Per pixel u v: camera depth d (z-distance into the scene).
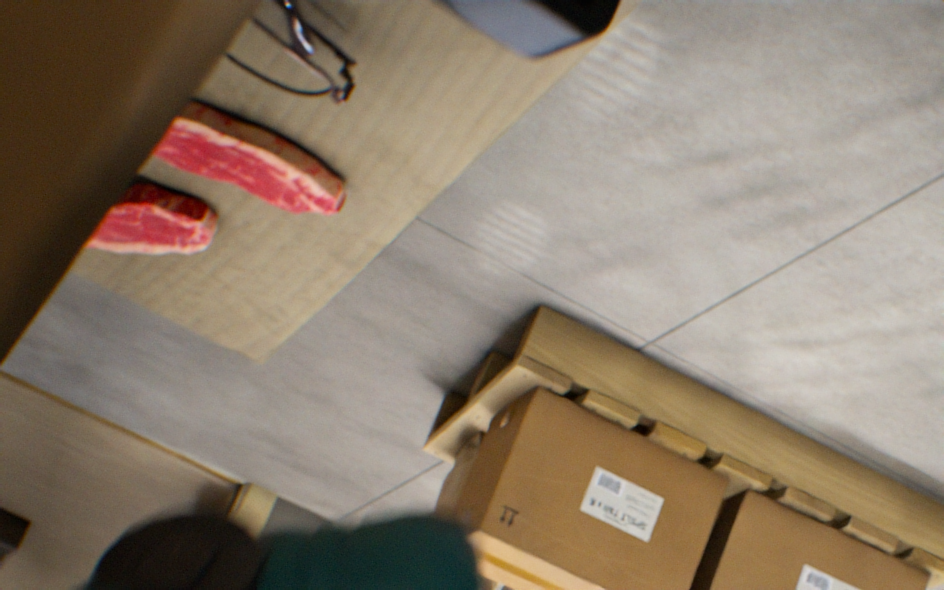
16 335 0.102
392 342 3.451
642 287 2.890
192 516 0.170
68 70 0.074
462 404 3.580
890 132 2.269
